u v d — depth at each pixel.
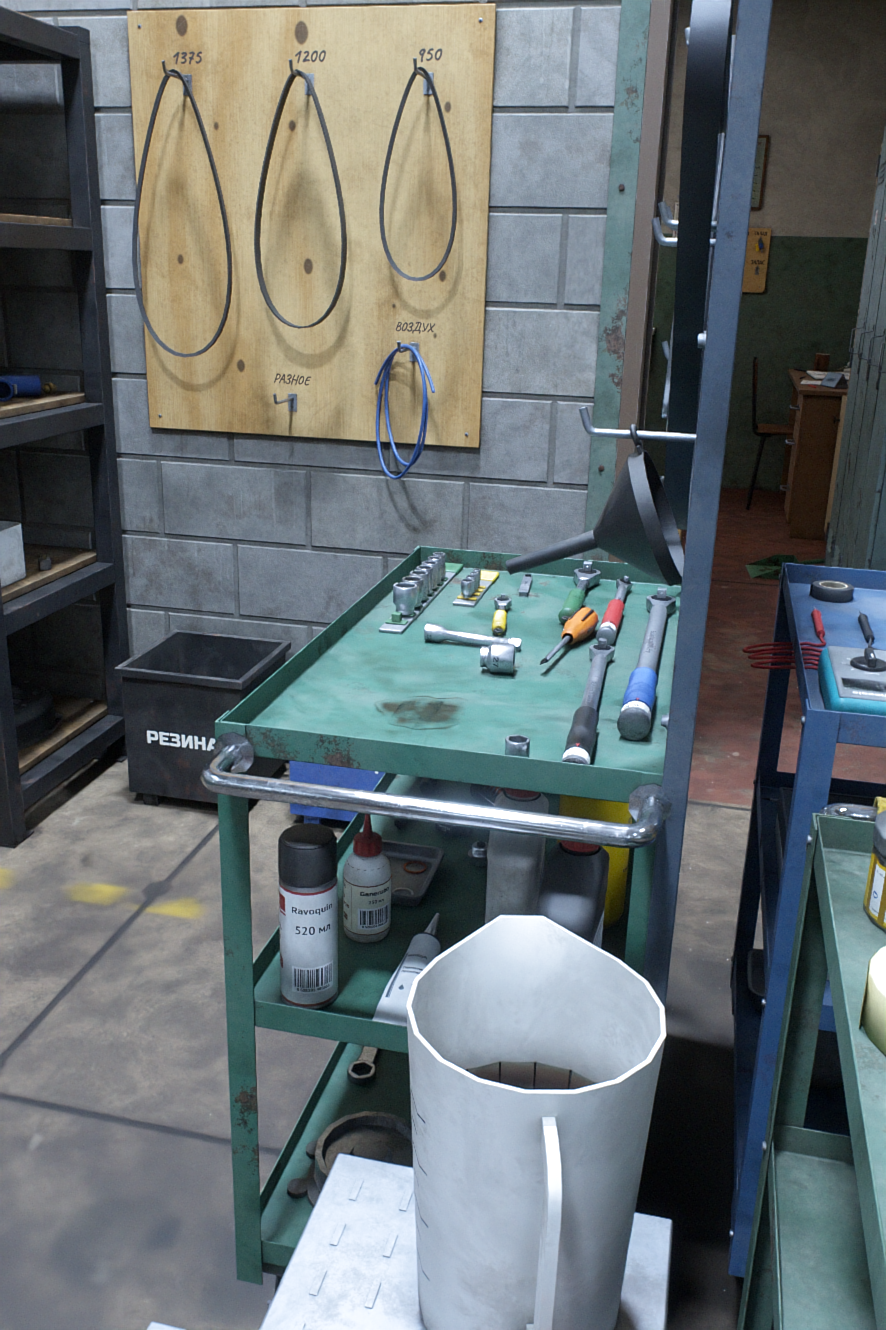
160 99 2.555
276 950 1.375
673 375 1.139
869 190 6.584
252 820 2.787
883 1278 0.535
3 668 2.509
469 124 2.483
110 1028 2.022
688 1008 2.121
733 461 7.225
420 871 1.558
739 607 4.683
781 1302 0.927
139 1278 1.528
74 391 2.912
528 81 2.444
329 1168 1.437
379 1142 1.468
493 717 1.249
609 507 1.060
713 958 2.278
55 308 2.853
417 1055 0.781
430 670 1.388
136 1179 1.692
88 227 2.675
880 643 1.473
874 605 1.643
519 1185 0.755
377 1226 0.964
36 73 2.683
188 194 2.672
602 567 1.809
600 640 1.430
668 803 1.046
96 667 3.150
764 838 1.690
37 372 2.923
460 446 2.707
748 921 1.943
